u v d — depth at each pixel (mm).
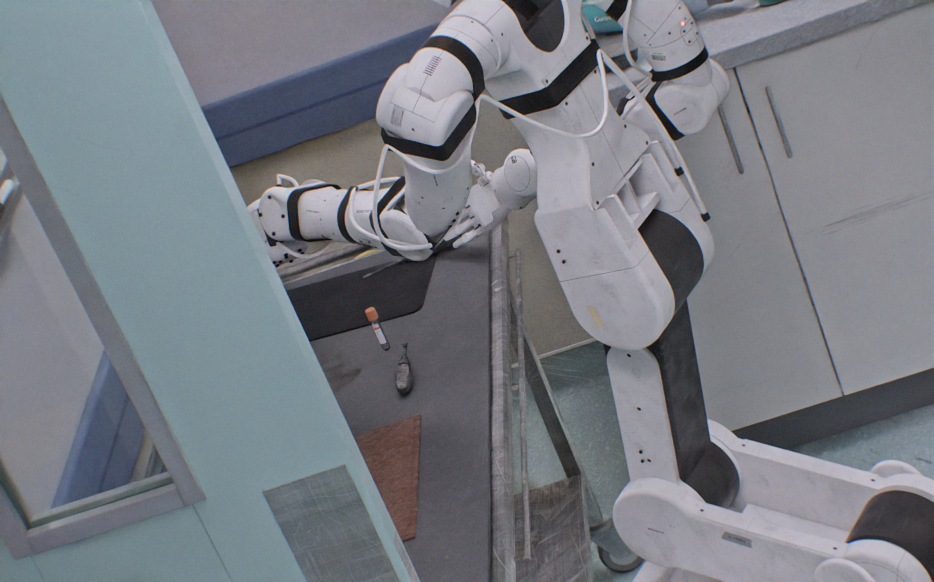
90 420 3351
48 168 2145
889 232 3973
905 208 3950
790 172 3916
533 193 3495
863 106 3854
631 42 3888
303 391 2266
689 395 3235
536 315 4716
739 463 3350
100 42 2081
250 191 4575
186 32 4406
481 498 2969
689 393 3234
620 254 2993
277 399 2271
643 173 3091
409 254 3048
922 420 4189
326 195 3183
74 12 2067
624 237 3022
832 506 3306
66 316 3453
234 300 2215
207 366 2252
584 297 3075
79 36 2078
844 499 3285
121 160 2141
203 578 2381
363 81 4433
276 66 4441
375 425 3266
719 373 4116
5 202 3229
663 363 3141
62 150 2136
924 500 3180
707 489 3276
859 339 4080
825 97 3846
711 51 3799
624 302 3042
